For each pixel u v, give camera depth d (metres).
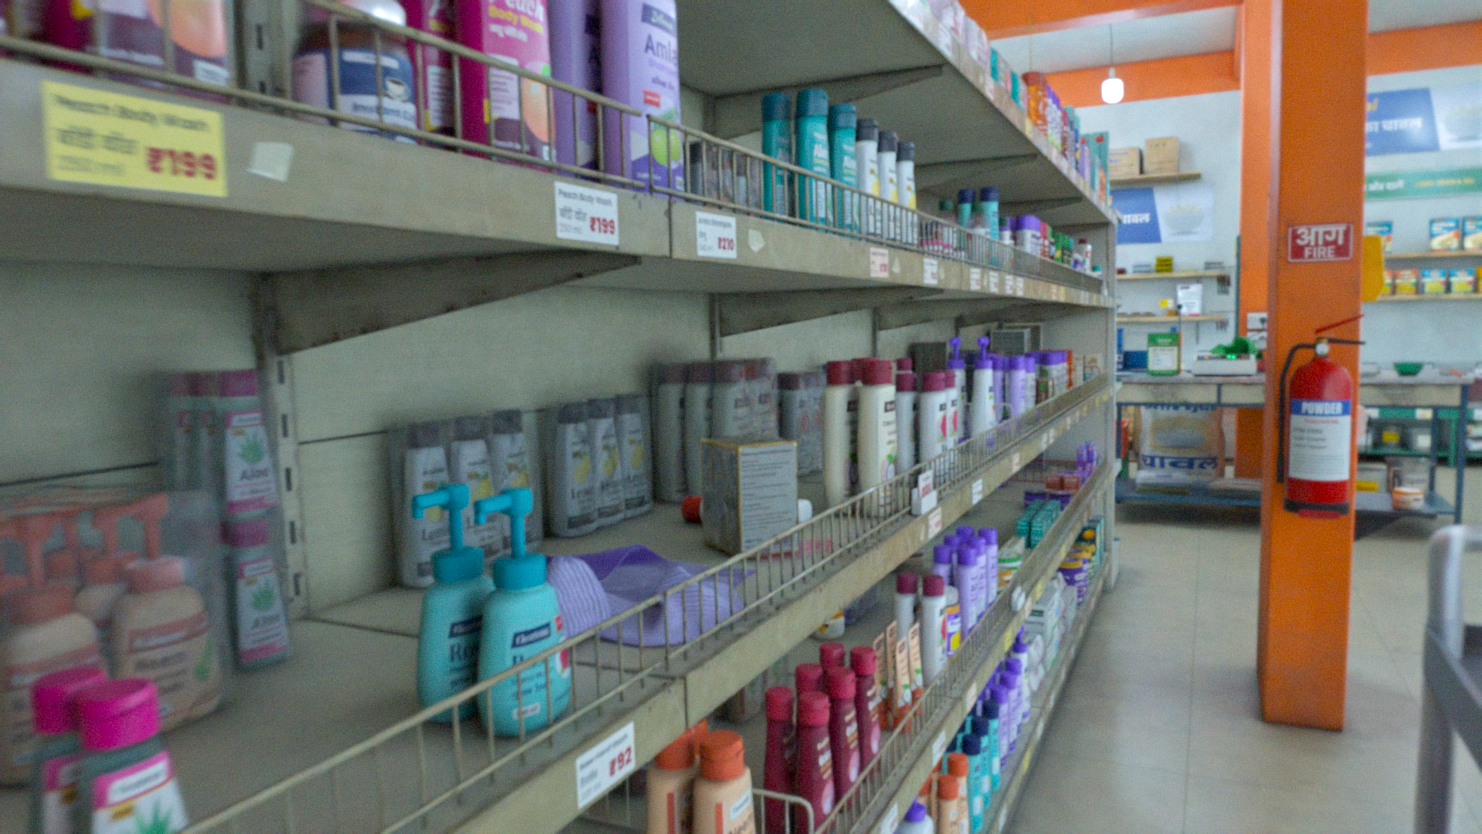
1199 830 2.078
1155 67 7.925
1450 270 6.985
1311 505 2.378
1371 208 7.350
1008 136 1.999
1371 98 7.273
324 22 0.489
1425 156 7.160
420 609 0.905
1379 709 2.682
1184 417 5.808
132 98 0.333
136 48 0.376
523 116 0.558
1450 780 0.707
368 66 0.491
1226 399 4.974
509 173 0.518
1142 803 2.206
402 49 0.510
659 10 0.733
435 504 0.626
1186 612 3.644
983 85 1.571
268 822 0.506
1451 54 7.021
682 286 1.357
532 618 0.615
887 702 1.412
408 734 0.618
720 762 0.882
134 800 0.380
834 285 1.449
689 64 1.401
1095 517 3.760
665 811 0.894
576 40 0.735
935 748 1.369
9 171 0.299
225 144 0.367
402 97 0.509
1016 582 2.195
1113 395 3.853
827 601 0.966
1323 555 2.525
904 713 1.390
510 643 0.604
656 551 1.123
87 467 0.726
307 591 0.897
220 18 0.410
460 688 0.630
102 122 0.324
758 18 1.200
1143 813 2.160
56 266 0.703
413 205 0.456
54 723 0.387
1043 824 2.128
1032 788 2.297
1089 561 3.404
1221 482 5.229
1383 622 3.445
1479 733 0.558
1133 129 8.048
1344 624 2.518
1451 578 0.702
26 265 0.684
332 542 0.937
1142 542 4.818
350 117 0.441
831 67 1.437
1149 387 5.135
